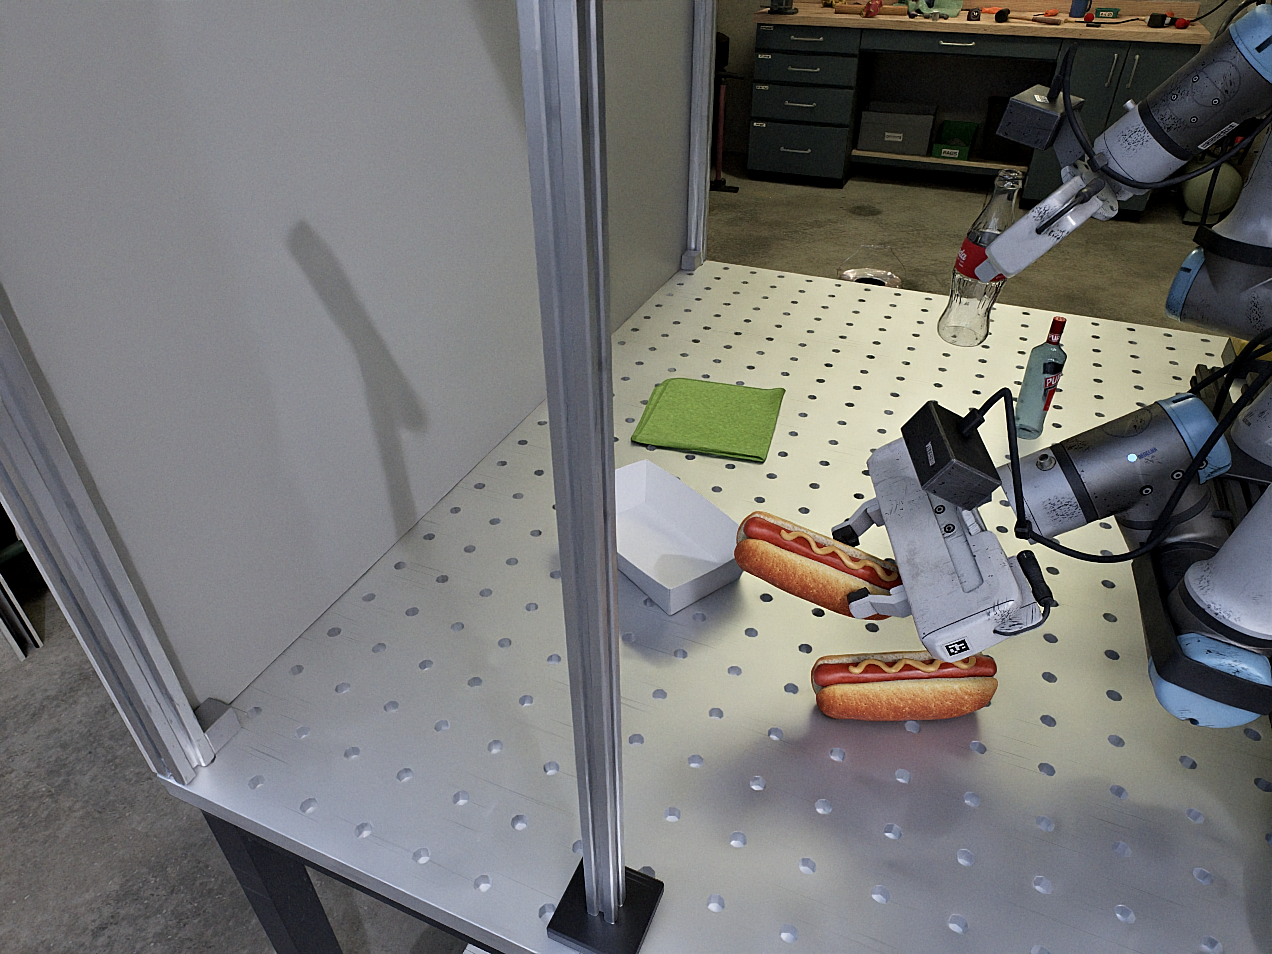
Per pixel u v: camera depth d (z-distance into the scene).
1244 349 0.548
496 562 0.848
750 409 1.088
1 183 0.452
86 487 0.538
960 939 0.542
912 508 0.654
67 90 0.472
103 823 1.577
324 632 0.769
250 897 0.757
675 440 1.024
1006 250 0.709
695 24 1.301
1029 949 0.537
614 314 1.274
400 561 0.850
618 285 1.263
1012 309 1.355
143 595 0.597
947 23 4.200
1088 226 4.347
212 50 0.550
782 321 1.320
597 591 0.369
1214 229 0.910
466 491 0.949
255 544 0.687
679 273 1.488
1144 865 0.582
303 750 0.663
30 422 0.467
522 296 1.001
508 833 0.604
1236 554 0.487
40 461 0.483
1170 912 0.556
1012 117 0.719
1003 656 0.742
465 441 0.956
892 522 0.657
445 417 0.906
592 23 0.250
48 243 0.482
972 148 4.845
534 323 1.045
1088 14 4.115
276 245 0.637
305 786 0.636
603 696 0.410
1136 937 0.542
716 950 0.537
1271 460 0.918
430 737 0.673
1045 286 3.692
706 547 0.861
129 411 0.554
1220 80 0.617
